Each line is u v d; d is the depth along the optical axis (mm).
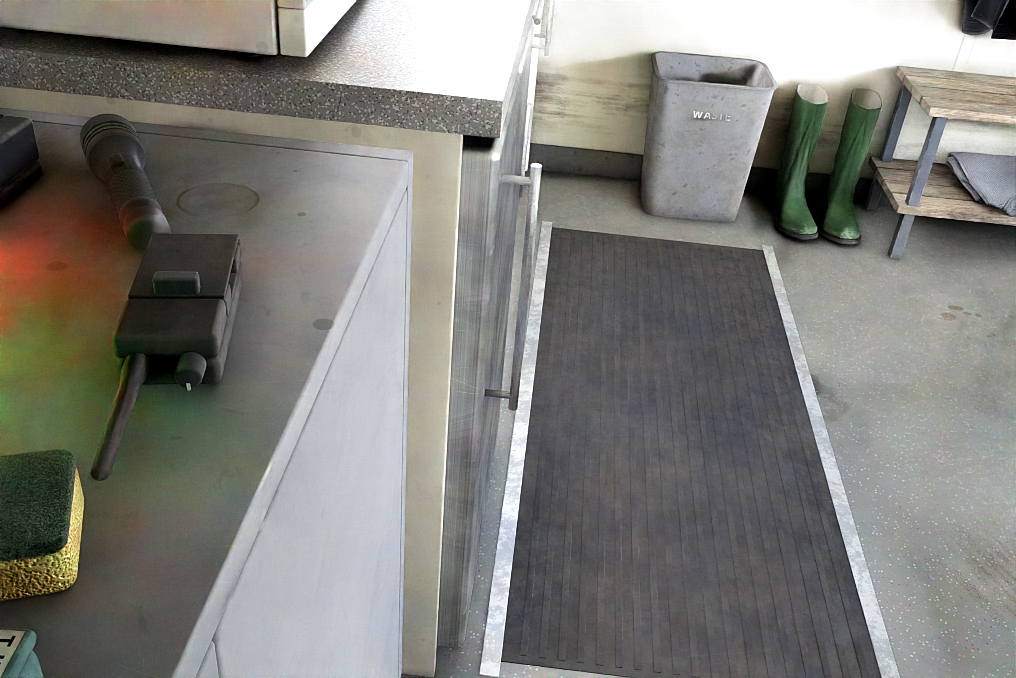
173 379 560
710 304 2455
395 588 1115
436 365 1149
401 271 891
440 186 1023
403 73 1011
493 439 1721
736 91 2623
